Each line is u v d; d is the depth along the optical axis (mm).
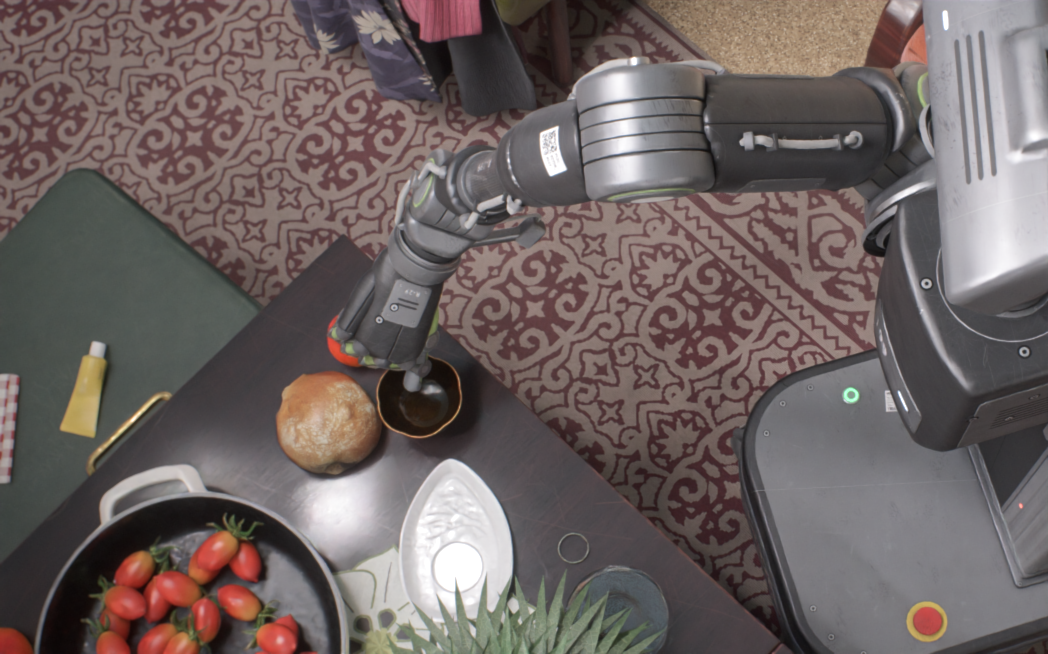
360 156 2273
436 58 2146
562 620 1379
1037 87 847
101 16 2350
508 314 2196
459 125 2288
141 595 1433
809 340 2184
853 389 1905
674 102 1047
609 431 2143
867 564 1839
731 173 1093
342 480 1514
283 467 1518
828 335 2186
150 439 1526
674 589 1481
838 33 2341
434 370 1516
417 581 1477
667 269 2217
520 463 1519
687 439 2140
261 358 1553
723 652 1463
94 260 1774
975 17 888
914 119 1170
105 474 1515
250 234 2235
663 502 2113
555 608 1380
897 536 1850
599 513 1504
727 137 1075
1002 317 1119
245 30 2340
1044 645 2052
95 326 1747
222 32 2339
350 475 1515
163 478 1457
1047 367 1108
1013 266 835
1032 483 1665
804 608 1823
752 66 2324
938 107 893
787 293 2206
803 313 2196
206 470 1516
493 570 1481
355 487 1512
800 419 1895
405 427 1505
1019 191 844
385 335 1389
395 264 1357
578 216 2242
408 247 1350
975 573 1836
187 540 1489
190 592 1433
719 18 2349
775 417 1895
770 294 2205
